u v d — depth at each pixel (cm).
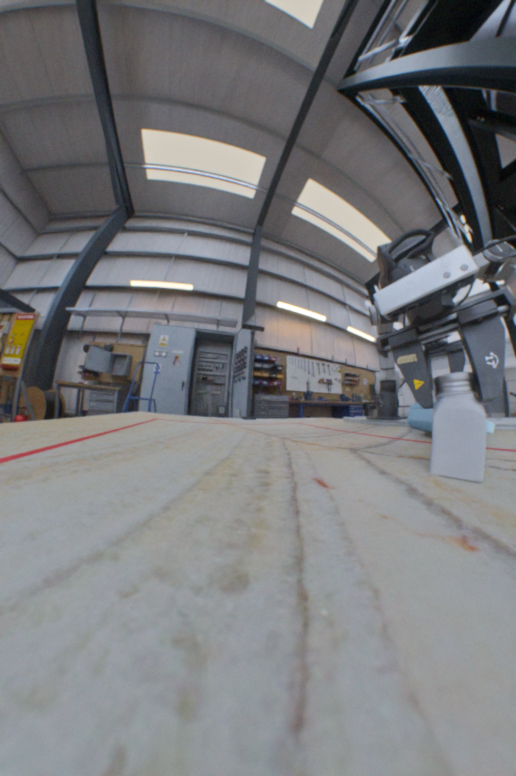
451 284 6.2
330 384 387.9
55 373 183.9
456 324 8.5
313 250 484.4
